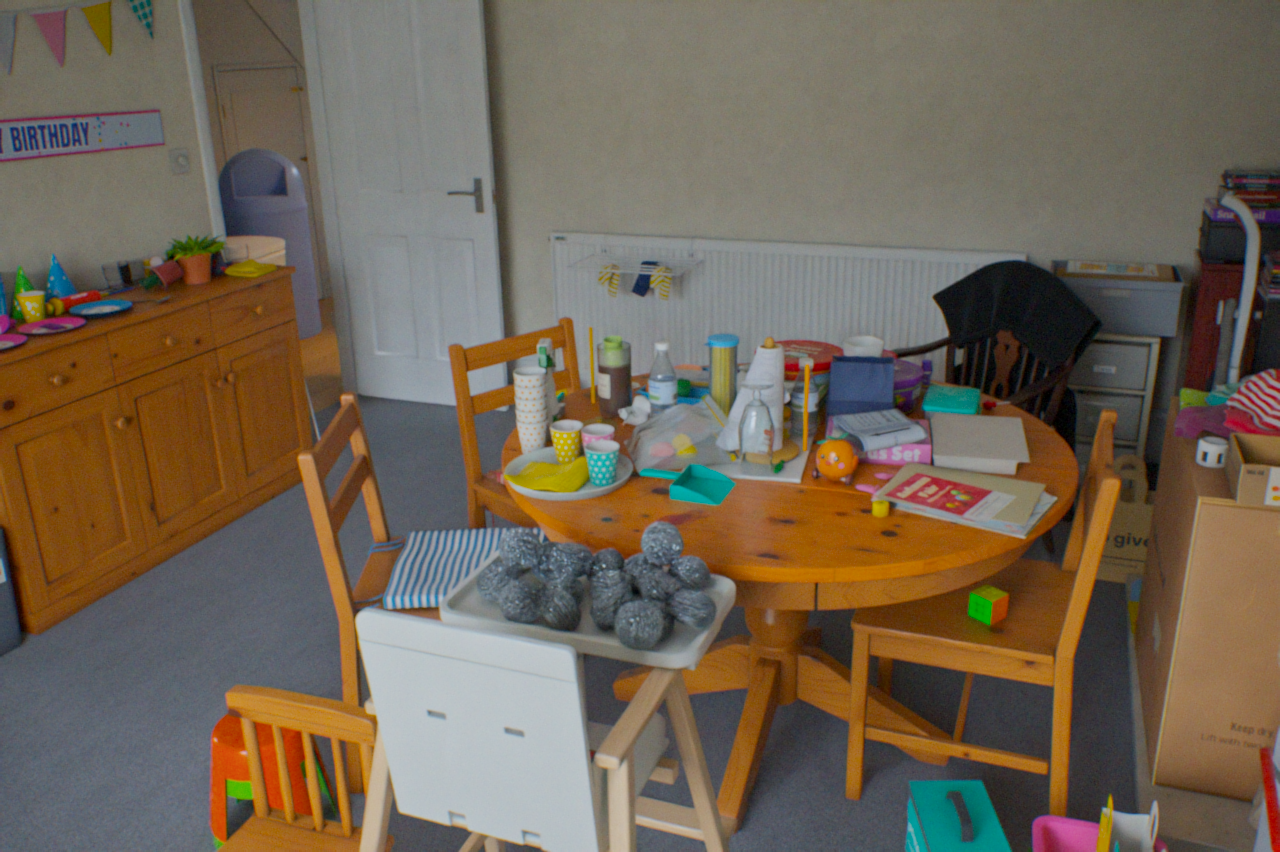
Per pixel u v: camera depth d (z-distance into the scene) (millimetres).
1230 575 2253
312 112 4981
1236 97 3857
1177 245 4076
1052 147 4121
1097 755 2628
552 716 1442
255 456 4063
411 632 1466
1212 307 3819
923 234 4394
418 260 4984
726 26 4407
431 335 5091
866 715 2443
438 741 1550
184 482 3742
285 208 6132
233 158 6107
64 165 3662
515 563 1858
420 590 2459
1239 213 3236
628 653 1683
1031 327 3402
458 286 4957
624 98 4656
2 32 3394
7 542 3174
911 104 4251
